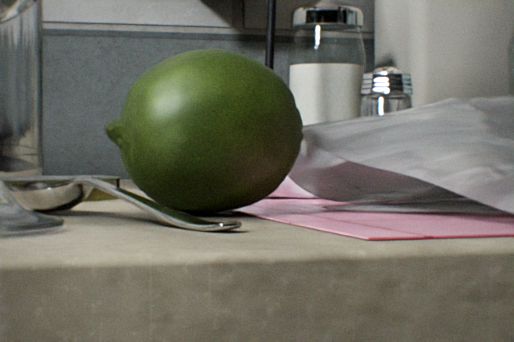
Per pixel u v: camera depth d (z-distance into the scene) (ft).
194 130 1.247
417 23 2.777
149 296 0.853
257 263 0.879
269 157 1.282
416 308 0.922
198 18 2.922
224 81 1.270
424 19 2.773
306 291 0.892
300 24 2.698
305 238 1.001
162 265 0.856
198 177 1.261
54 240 0.975
